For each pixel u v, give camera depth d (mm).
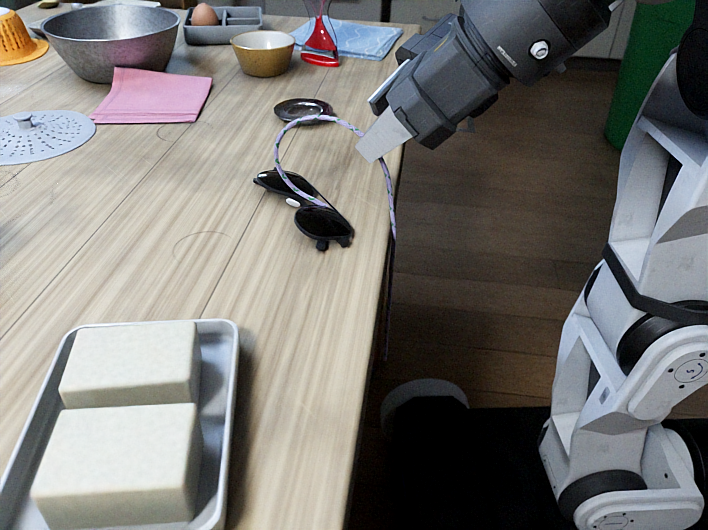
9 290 454
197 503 312
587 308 864
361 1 3331
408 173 2443
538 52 400
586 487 918
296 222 514
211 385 378
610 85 3393
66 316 432
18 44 887
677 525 938
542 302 1794
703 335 690
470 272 1906
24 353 401
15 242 505
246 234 525
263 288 465
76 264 483
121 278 470
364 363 404
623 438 871
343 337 423
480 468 1108
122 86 786
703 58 580
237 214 552
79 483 280
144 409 317
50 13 1107
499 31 398
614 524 923
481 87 420
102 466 288
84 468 287
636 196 727
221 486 300
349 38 1005
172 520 299
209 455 336
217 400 368
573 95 3241
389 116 481
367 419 1420
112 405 339
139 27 901
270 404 372
